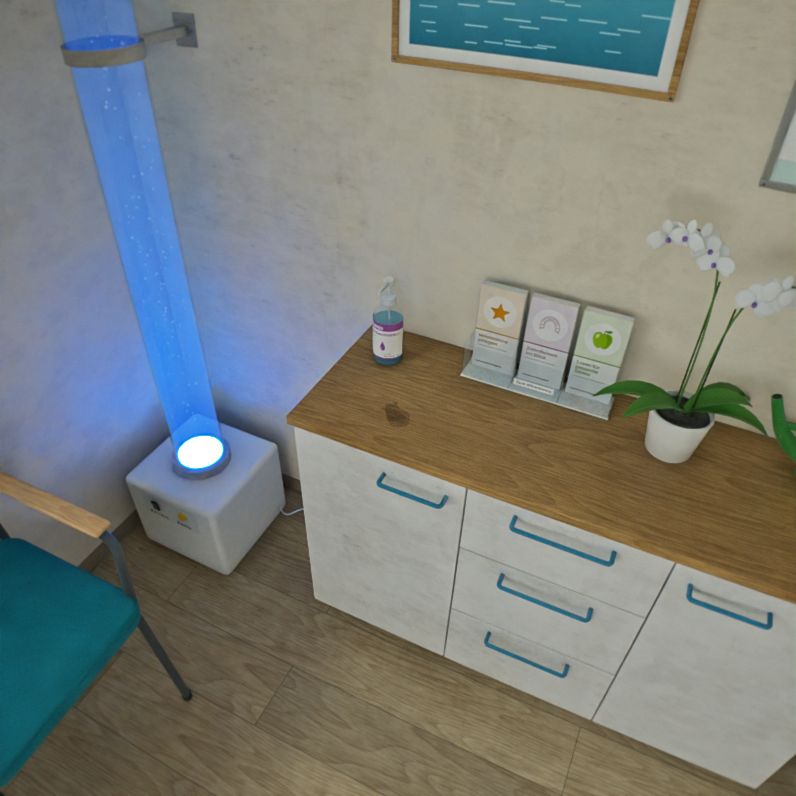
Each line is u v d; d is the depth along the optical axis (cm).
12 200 136.3
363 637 180.9
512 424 133.0
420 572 147.5
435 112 123.2
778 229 108.1
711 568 106.5
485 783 151.2
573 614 126.7
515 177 123.9
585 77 107.1
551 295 135.6
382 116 128.5
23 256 143.1
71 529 182.9
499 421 133.7
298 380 188.5
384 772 152.9
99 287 166.6
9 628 128.7
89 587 137.0
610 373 133.6
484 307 138.3
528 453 126.5
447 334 154.1
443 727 161.6
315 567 168.1
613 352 130.6
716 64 98.0
